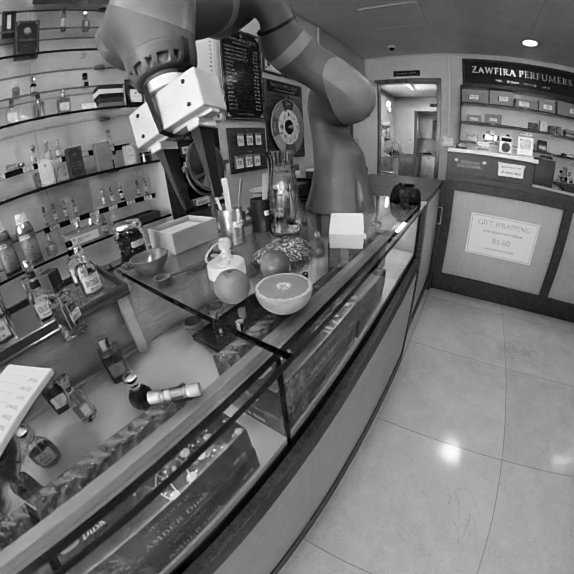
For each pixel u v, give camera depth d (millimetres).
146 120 296
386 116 6026
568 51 1450
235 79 1707
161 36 231
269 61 601
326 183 794
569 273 1348
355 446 891
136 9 203
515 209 1451
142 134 305
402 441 969
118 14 204
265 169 2278
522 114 2520
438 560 524
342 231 534
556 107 2103
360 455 939
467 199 1625
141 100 1064
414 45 2634
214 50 1474
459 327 1587
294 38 533
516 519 556
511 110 2587
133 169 1333
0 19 420
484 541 531
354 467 895
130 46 230
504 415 971
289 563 588
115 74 1047
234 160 1935
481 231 1652
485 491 697
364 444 981
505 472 737
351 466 900
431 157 8054
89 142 1076
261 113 2028
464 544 547
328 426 486
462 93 2871
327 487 710
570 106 1952
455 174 1582
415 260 1045
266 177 622
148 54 236
